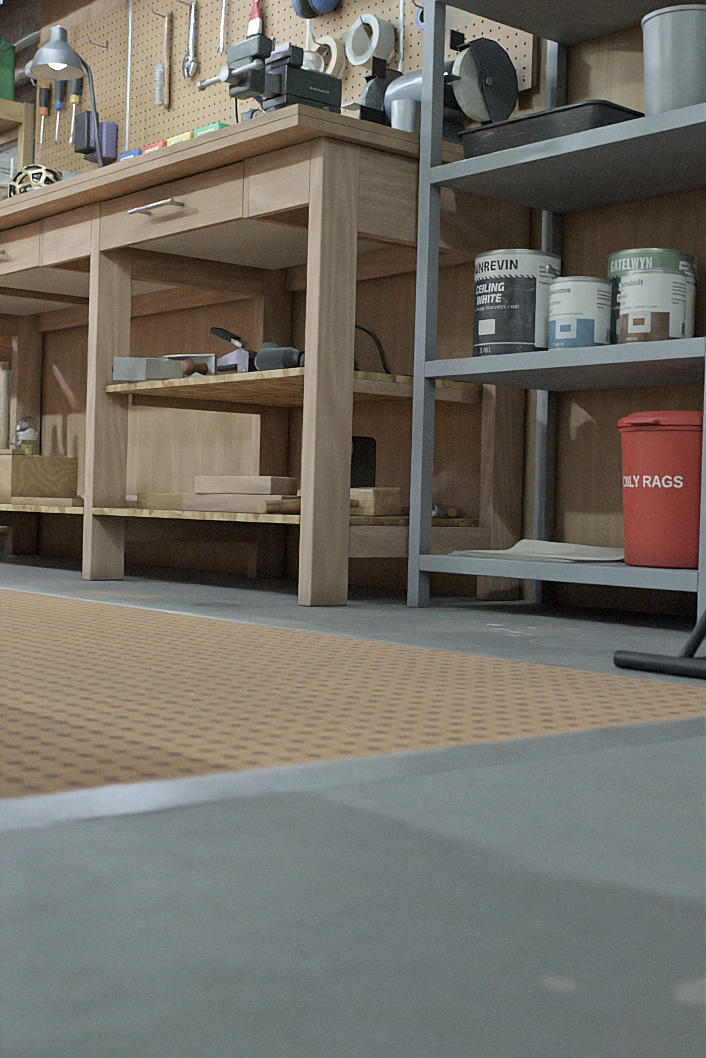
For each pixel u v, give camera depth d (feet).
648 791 3.143
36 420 15.017
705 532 7.056
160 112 13.167
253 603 8.665
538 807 2.942
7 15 15.869
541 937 2.044
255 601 8.846
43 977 1.813
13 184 11.955
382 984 1.824
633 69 9.005
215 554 12.535
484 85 9.379
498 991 1.810
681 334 7.595
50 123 14.825
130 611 7.530
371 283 10.952
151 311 13.252
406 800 2.976
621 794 3.101
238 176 9.151
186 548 12.894
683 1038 1.663
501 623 7.674
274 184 8.850
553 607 9.062
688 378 8.239
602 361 7.578
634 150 7.695
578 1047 1.626
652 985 1.848
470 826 2.749
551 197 8.914
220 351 12.516
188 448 12.889
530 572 7.960
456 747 3.518
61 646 5.665
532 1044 1.632
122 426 10.696
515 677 5.051
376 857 2.486
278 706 4.165
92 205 10.603
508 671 5.233
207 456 12.651
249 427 12.165
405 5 10.555
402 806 2.916
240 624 6.923
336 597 8.648
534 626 7.536
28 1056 1.554
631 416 7.646
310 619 7.584
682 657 5.403
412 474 8.726
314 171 8.541
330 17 11.241
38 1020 1.663
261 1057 1.571
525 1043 1.634
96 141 13.106
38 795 2.827
